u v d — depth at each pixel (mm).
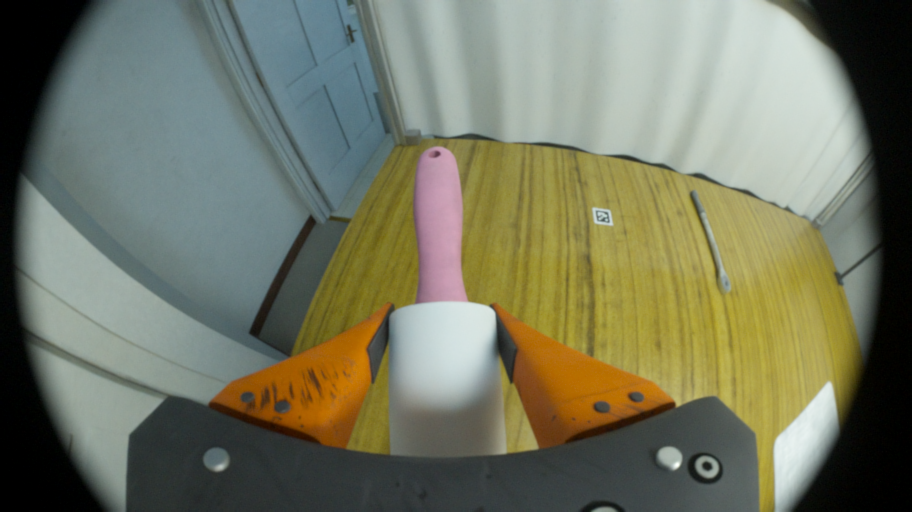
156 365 266
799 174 340
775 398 206
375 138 2115
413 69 623
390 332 118
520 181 637
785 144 325
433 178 166
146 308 269
